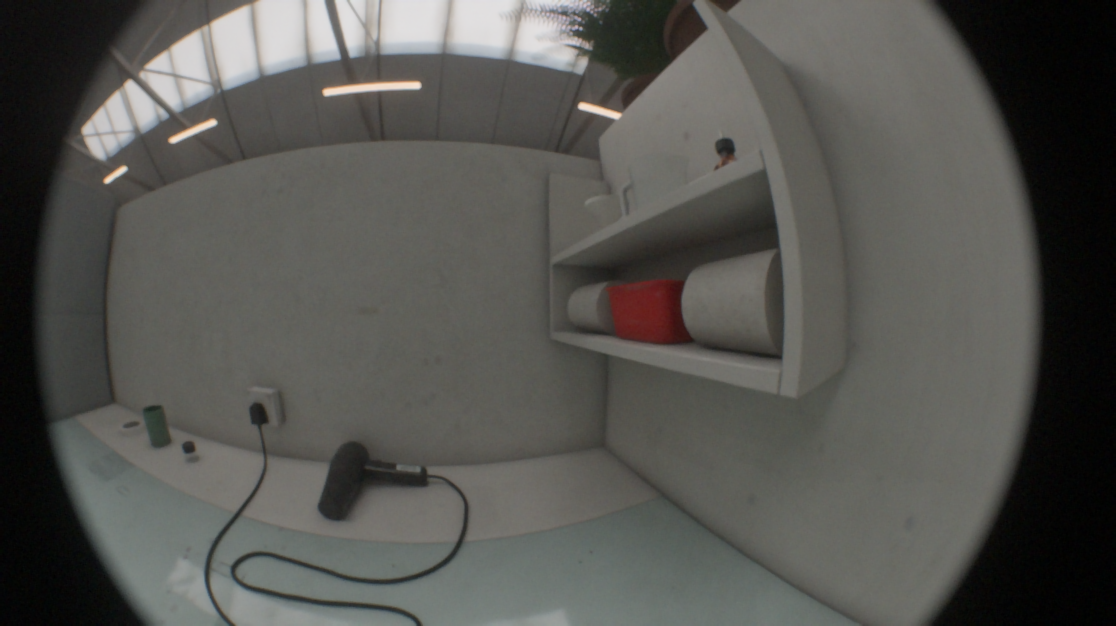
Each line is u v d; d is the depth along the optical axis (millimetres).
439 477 494
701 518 339
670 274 470
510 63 3805
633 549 307
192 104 1674
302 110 3391
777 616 105
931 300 77
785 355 141
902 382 104
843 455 154
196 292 375
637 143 531
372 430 529
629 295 375
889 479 89
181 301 352
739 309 201
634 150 545
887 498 82
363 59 3037
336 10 1342
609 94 3407
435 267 578
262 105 2831
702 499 348
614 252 475
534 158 643
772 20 153
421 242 569
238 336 427
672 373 462
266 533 211
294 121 3505
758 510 244
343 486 357
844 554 99
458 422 586
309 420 483
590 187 645
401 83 2766
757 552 217
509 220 625
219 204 394
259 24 1408
